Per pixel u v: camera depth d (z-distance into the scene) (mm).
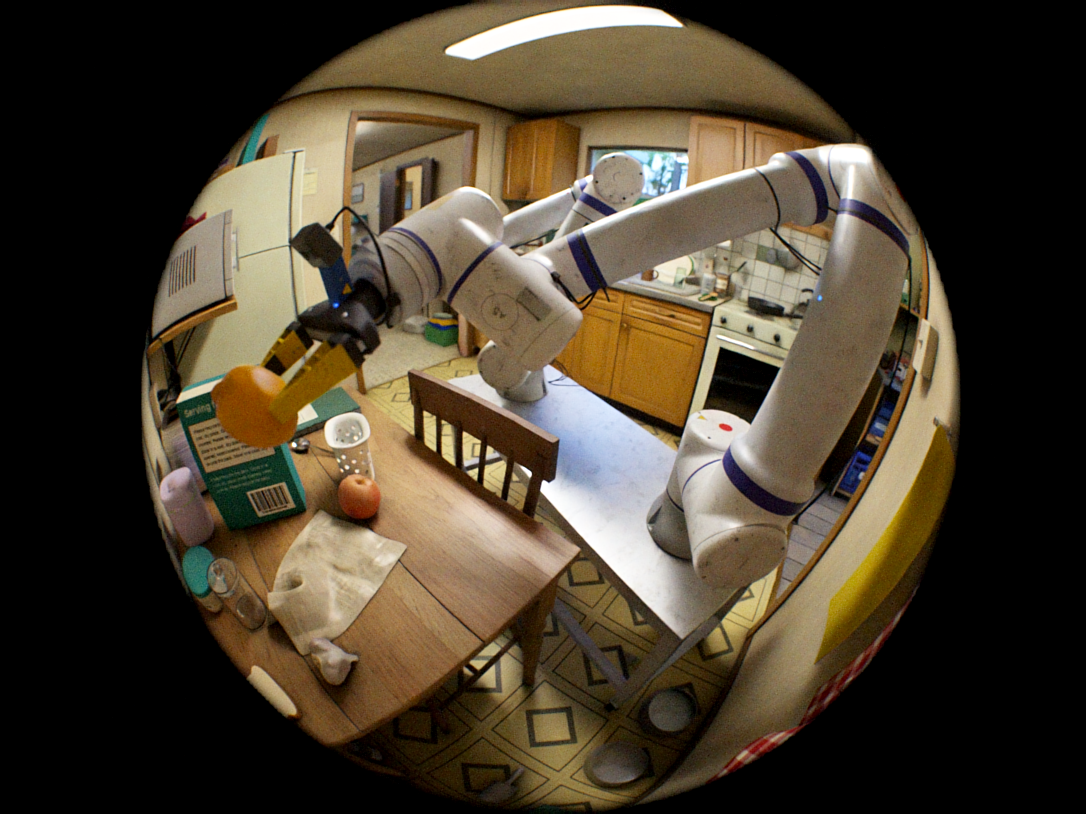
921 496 281
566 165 2484
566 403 1288
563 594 1261
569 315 403
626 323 2212
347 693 298
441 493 670
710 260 2228
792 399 396
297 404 253
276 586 405
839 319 327
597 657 855
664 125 2017
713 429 643
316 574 435
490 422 688
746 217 411
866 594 332
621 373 2367
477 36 956
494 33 919
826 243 1681
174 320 505
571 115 2398
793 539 1498
